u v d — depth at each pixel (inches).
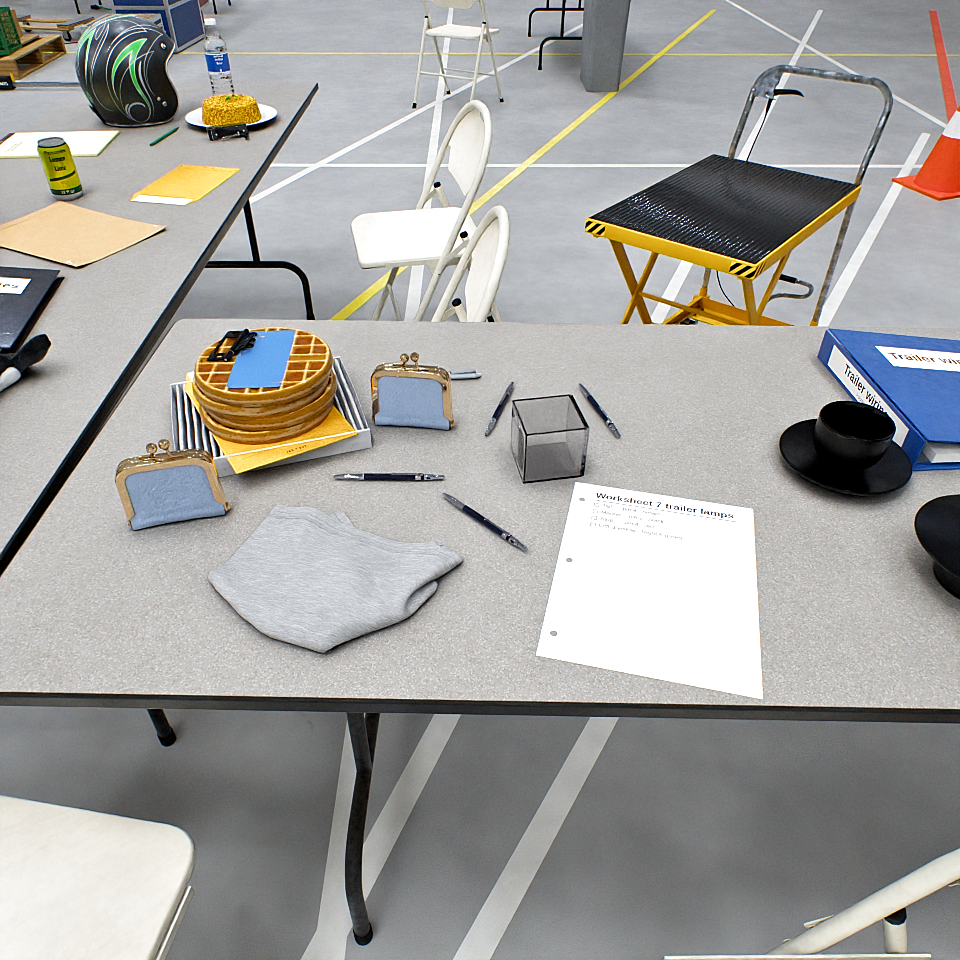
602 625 31.13
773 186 84.70
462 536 35.18
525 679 29.11
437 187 99.08
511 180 162.09
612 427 41.42
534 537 35.15
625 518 36.14
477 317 55.80
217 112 85.53
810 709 28.21
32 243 61.04
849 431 39.46
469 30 201.60
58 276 56.51
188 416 40.70
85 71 82.71
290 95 98.82
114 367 46.58
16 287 53.04
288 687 28.79
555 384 45.28
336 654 29.98
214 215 66.11
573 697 28.49
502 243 56.79
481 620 31.34
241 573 33.00
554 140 184.80
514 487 37.91
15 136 83.32
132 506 34.53
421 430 41.63
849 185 85.06
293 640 30.00
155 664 29.58
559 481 38.29
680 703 28.31
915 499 37.33
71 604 31.91
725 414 42.93
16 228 63.48
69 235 62.35
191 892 34.62
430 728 60.57
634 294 88.30
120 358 47.41
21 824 36.78
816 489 37.89
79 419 42.30
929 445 39.28
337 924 49.47
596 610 31.74
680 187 84.32
